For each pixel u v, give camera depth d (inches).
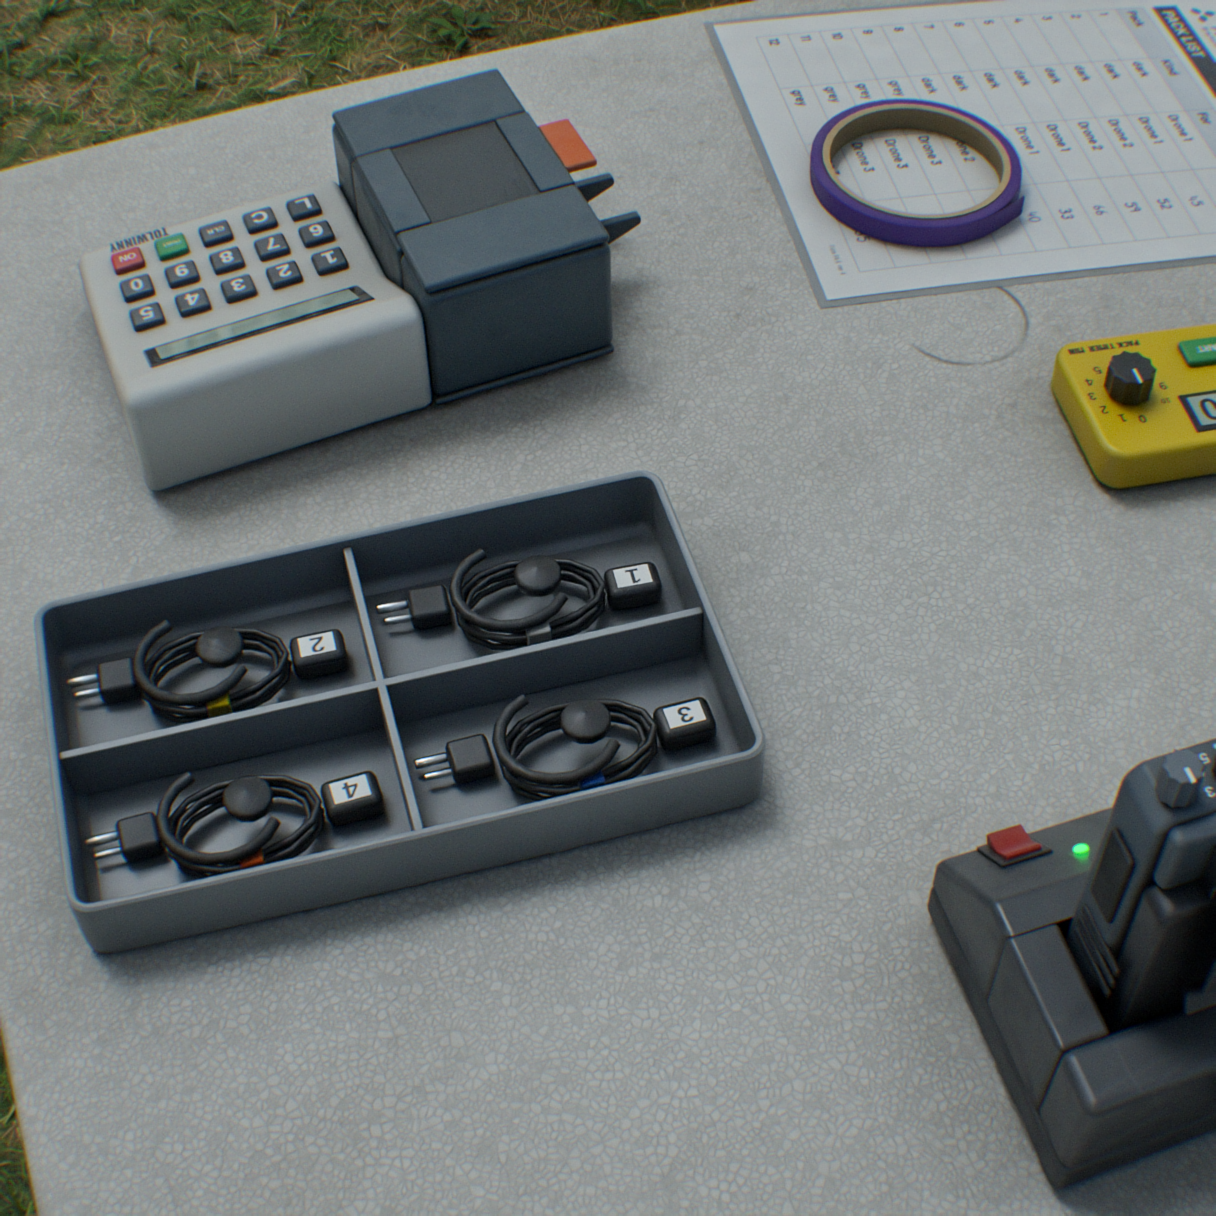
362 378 28.25
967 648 26.26
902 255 31.51
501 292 28.10
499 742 24.40
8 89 85.80
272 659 25.81
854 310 30.69
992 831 24.35
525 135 29.80
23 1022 22.80
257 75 84.24
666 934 23.53
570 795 23.46
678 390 29.58
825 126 33.08
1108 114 34.12
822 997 22.90
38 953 23.44
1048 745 25.18
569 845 24.15
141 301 29.51
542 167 29.25
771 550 27.46
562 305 28.77
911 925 23.50
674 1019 22.77
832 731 25.43
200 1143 21.77
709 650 25.60
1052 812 24.50
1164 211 32.27
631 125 33.99
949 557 27.31
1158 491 28.06
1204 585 26.87
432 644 26.36
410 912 23.80
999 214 31.61
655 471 28.50
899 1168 21.41
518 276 28.04
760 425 29.06
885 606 26.76
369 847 23.05
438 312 27.90
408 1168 21.57
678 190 32.74
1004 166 32.29
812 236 31.85
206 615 26.56
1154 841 18.23
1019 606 26.71
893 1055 22.36
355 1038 22.67
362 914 23.79
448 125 30.03
